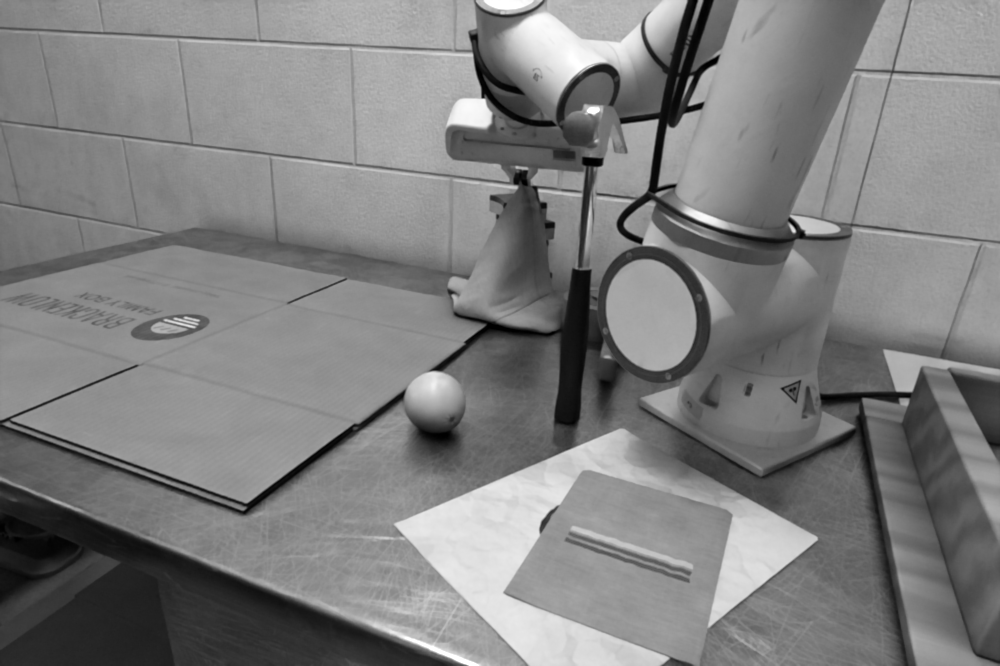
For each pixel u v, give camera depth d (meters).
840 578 0.493
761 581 0.482
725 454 0.642
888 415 0.710
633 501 0.564
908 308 0.938
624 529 0.528
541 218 0.974
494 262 0.921
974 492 0.461
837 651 0.428
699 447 0.659
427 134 1.130
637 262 0.531
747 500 0.576
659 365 0.536
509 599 0.451
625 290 0.548
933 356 0.948
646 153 1.001
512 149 0.857
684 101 0.644
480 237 1.160
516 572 0.474
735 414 0.647
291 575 0.462
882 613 0.462
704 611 0.449
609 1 0.947
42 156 1.525
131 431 0.609
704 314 0.491
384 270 1.168
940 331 0.933
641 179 1.018
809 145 0.457
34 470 0.558
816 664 0.417
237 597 0.468
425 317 0.935
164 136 1.360
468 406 0.711
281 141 1.252
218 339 0.819
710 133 0.473
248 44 1.205
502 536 0.513
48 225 1.604
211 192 1.364
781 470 0.628
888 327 0.957
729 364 0.650
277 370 0.747
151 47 1.292
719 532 0.530
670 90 0.479
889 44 0.840
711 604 0.456
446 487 0.571
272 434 0.619
